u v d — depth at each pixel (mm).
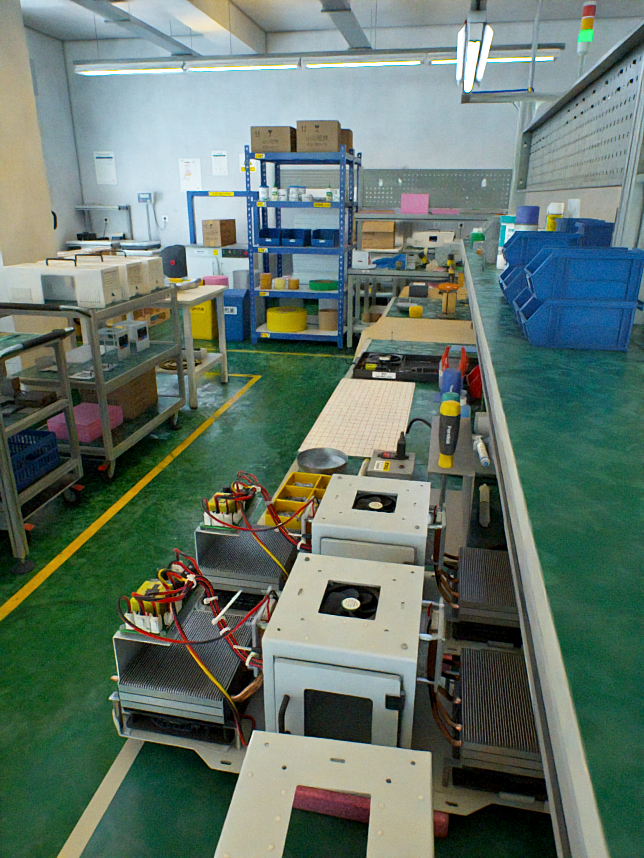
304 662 543
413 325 2798
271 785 446
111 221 8796
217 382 4664
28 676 1807
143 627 602
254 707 670
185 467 3203
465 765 571
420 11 6672
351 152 5867
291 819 578
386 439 1482
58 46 7990
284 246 5581
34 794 1452
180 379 3696
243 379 4745
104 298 2828
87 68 6490
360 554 732
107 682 1787
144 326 3466
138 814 581
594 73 1662
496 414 718
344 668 536
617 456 544
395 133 7678
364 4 6444
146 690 611
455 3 6388
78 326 6022
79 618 2056
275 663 544
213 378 4765
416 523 739
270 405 4161
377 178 5477
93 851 548
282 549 850
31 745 1581
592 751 254
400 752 473
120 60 6426
